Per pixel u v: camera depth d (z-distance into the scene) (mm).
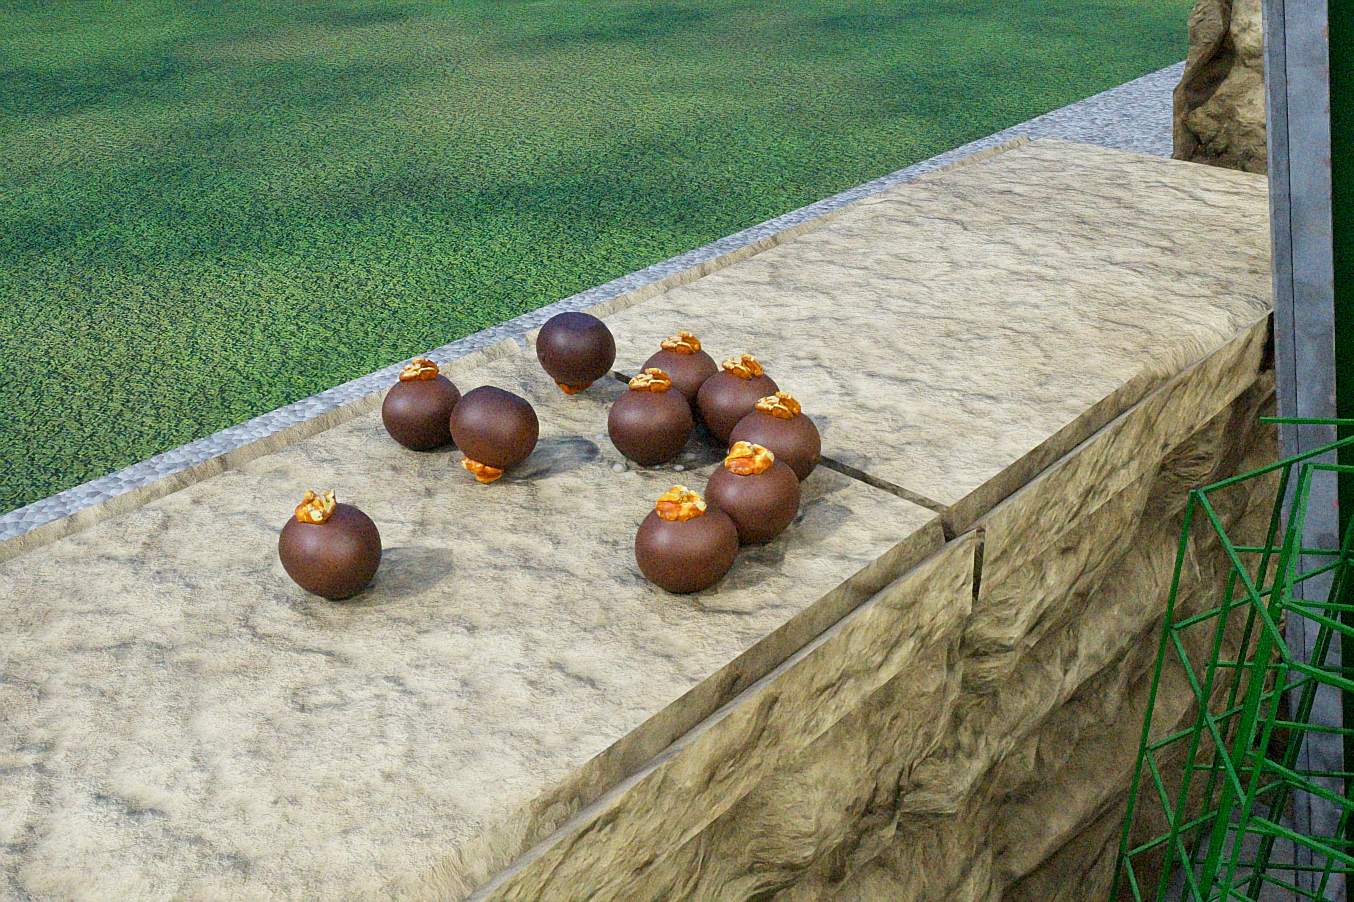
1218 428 746
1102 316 711
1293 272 711
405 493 563
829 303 746
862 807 544
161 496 580
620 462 581
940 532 532
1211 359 664
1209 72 974
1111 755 788
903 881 635
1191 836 1094
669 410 556
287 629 474
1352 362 765
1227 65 958
